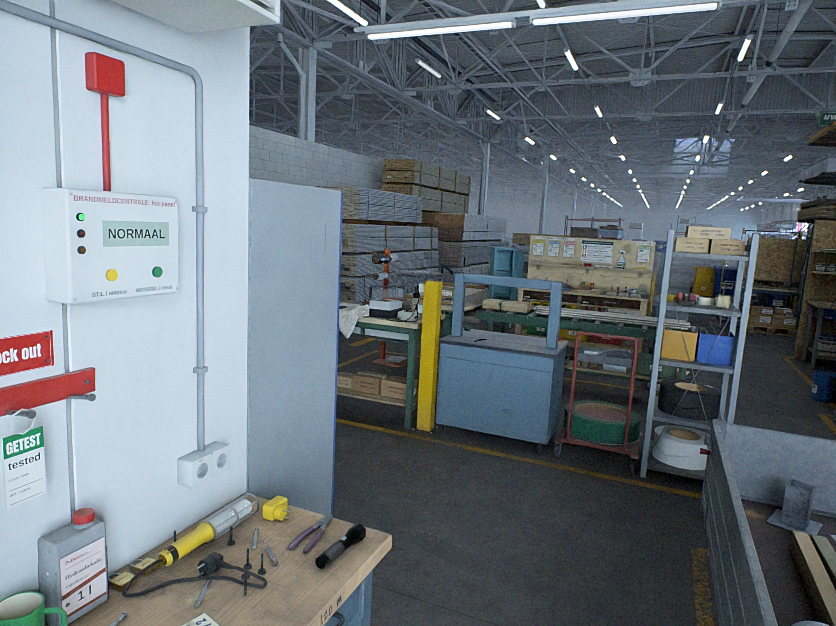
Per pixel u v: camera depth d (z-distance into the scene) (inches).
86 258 41.73
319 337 77.22
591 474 159.84
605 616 100.88
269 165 453.25
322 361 78.58
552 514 136.19
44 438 43.13
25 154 39.68
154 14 44.26
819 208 556.08
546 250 327.57
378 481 148.81
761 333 420.45
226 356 60.68
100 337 46.59
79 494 46.35
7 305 39.65
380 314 189.22
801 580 70.14
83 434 46.10
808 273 323.83
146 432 51.95
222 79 55.93
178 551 50.87
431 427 186.64
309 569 51.72
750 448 90.40
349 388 203.05
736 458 91.37
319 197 73.65
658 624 99.51
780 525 83.09
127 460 50.35
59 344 43.43
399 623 96.44
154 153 49.53
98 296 42.96
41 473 41.12
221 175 57.19
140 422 51.21
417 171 600.26
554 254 325.02
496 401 174.29
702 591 109.40
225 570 50.95
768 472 89.78
